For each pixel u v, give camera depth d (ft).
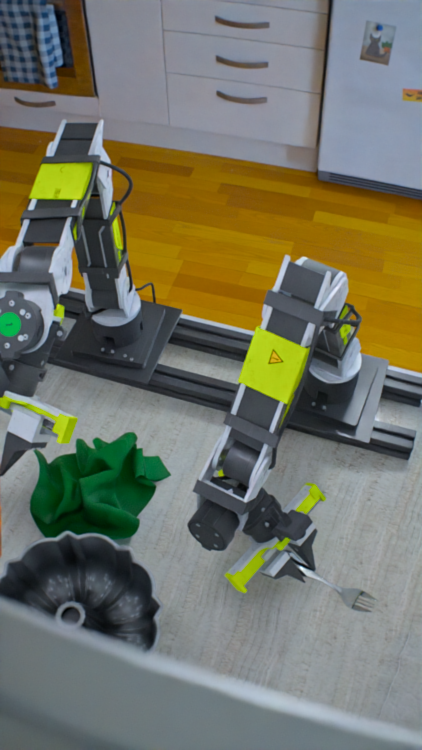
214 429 4.280
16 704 0.343
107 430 4.287
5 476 4.105
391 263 8.578
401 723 3.242
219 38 8.235
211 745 0.328
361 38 7.573
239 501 3.039
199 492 3.100
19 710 0.343
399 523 3.888
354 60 7.810
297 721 0.334
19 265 2.772
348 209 9.176
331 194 9.359
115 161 9.867
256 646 3.500
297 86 8.461
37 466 4.144
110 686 0.346
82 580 3.692
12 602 3.539
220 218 9.096
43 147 10.127
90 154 3.164
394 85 7.905
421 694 3.323
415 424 4.272
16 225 9.112
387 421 4.290
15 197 9.457
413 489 4.011
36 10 8.168
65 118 10.076
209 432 4.268
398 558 3.764
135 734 0.332
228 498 3.055
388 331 7.940
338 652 3.469
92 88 9.211
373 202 9.258
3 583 3.428
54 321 2.816
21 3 8.170
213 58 8.473
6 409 2.856
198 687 0.346
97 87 9.264
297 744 0.327
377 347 7.806
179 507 3.977
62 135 3.257
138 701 0.341
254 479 3.042
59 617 3.281
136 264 8.627
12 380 2.781
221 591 3.681
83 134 3.256
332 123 8.552
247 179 9.565
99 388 4.473
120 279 4.000
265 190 9.420
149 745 0.328
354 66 7.869
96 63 8.967
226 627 3.563
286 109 8.761
